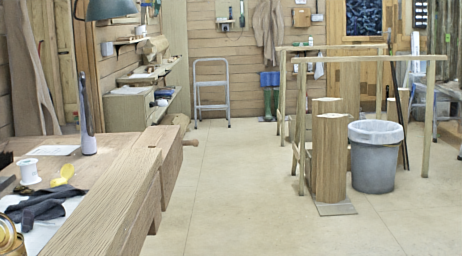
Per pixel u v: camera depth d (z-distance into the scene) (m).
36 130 1.660
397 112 3.343
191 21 5.436
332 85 5.577
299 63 3.147
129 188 0.919
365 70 5.547
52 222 0.839
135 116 2.878
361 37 5.430
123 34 3.502
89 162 1.217
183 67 5.440
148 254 2.427
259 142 4.555
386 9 5.352
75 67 2.720
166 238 2.609
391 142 2.965
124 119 2.884
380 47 4.328
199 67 5.574
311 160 3.244
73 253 0.654
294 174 3.558
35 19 5.440
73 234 0.718
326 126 2.853
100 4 1.147
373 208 2.864
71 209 0.901
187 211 2.980
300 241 2.500
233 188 3.355
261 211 2.929
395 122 3.506
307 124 4.441
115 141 1.427
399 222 2.637
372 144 2.992
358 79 4.874
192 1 5.376
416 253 2.263
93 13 1.154
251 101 5.670
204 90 5.644
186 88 5.470
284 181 3.446
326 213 2.821
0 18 1.561
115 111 2.872
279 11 5.339
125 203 0.842
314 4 5.364
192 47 5.514
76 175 1.113
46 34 5.487
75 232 0.725
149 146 1.357
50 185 1.046
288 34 5.459
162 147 1.336
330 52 5.477
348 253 2.330
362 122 3.288
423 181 3.263
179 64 5.436
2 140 1.505
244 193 3.248
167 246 2.513
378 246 2.376
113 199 0.863
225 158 4.086
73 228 0.740
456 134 4.480
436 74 4.517
